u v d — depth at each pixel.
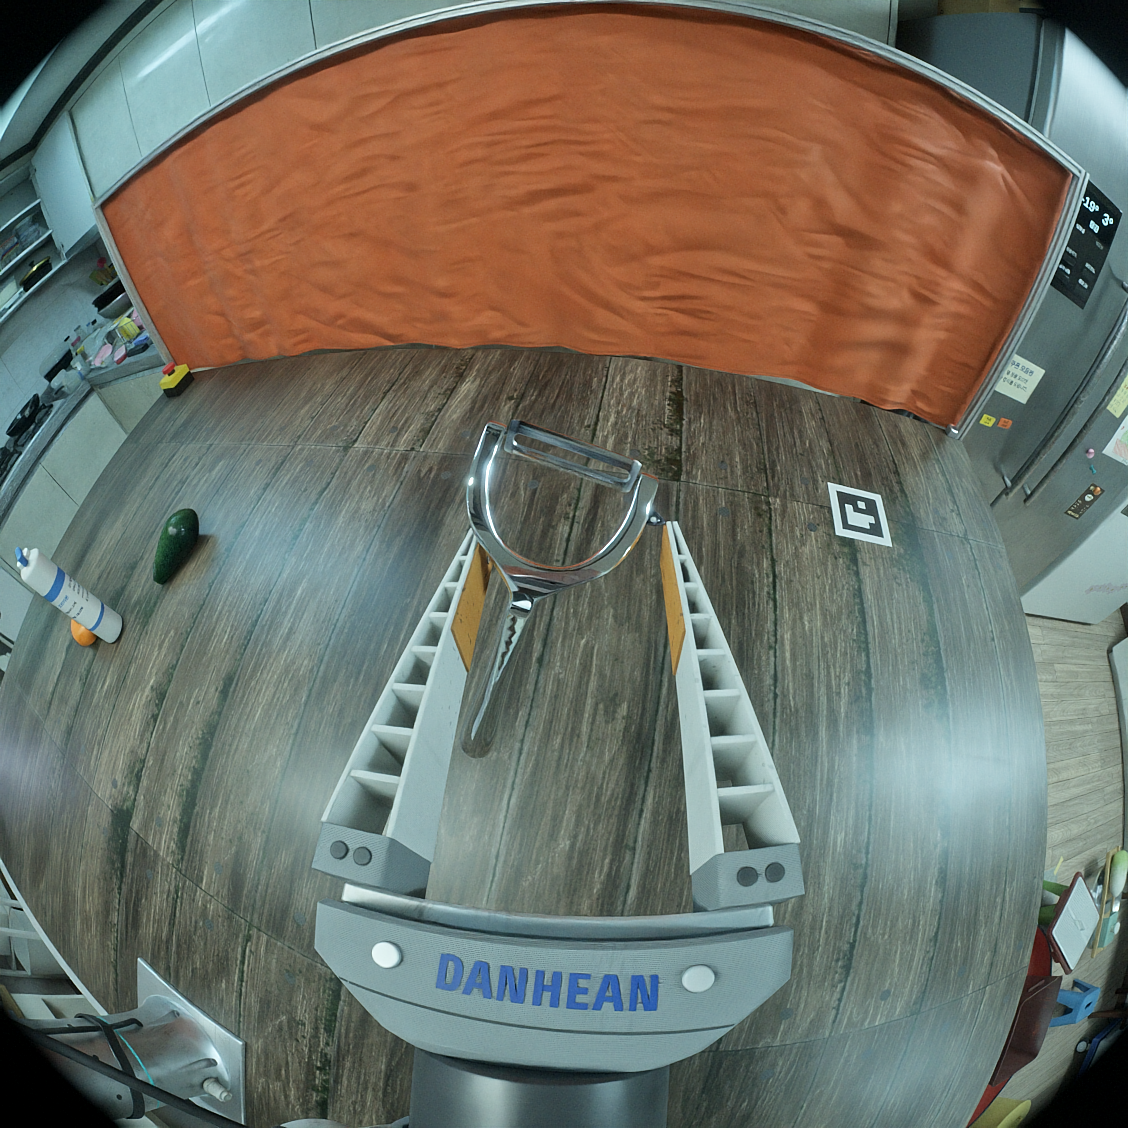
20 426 0.860
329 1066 0.194
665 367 0.708
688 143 0.406
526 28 0.278
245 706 0.415
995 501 0.851
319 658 0.450
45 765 0.317
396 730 0.103
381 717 0.108
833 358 0.626
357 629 0.469
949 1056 0.132
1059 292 0.369
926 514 0.539
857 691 0.413
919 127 0.258
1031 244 0.299
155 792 0.343
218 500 0.589
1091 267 0.279
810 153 0.365
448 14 0.240
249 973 0.244
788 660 0.438
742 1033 0.231
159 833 0.315
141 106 0.390
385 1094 0.183
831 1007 0.230
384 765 0.109
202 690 0.422
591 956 0.058
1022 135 0.169
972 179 0.279
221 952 0.250
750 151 0.388
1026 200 0.249
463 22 0.268
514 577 0.160
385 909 0.075
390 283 0.668
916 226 0.388
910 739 0.377
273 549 0.532
